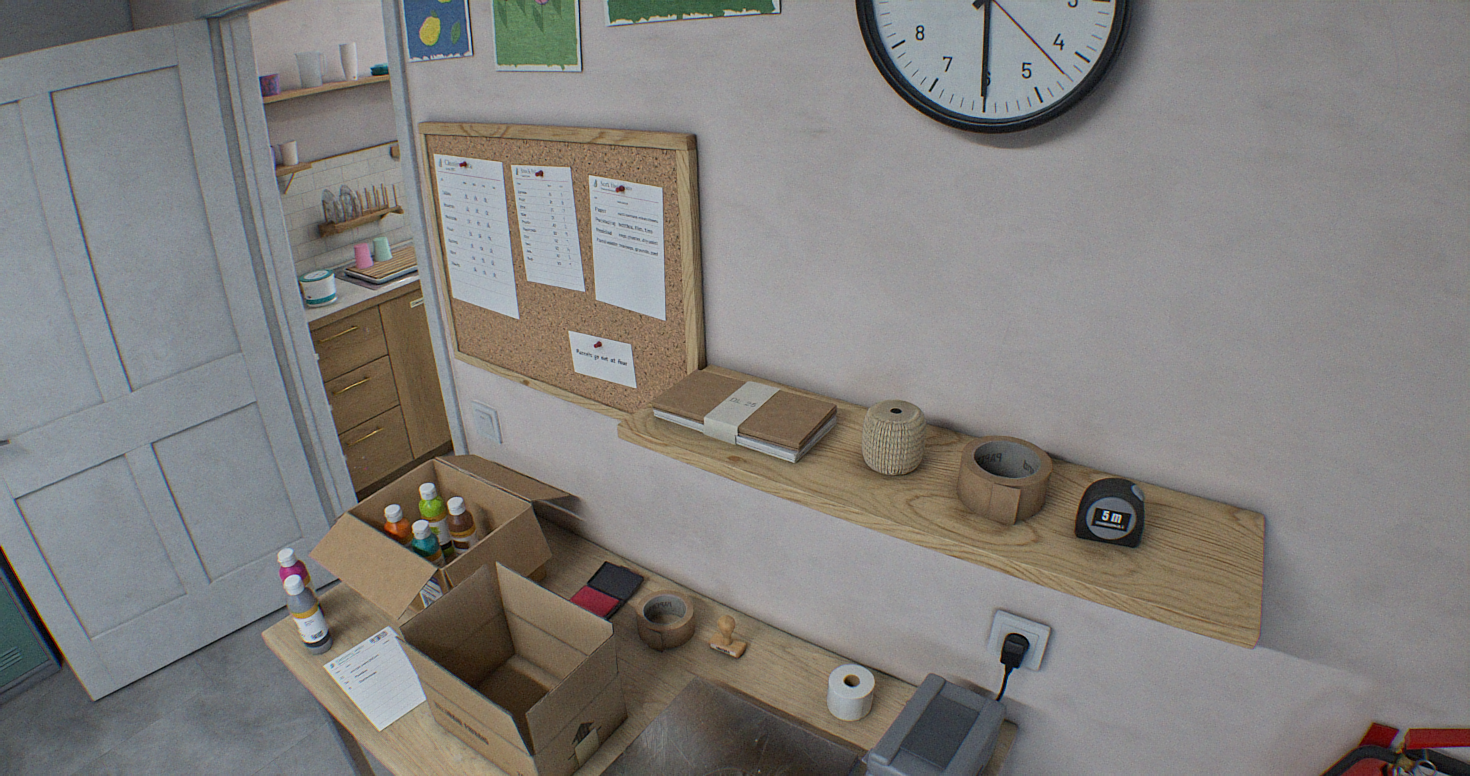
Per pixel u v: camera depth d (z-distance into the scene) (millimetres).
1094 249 795
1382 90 563
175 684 2107
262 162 2154
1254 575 678
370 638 1281
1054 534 772
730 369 1168
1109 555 733
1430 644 680
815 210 984
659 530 1418
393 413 3128
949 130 843
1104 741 1009
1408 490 659
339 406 2890
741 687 1200
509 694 1176
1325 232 642
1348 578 727
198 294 2062
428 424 3302
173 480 2114
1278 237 673
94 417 1868
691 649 1282
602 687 1062
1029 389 900
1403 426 646
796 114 948
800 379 1098
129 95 1749
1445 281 580
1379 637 719
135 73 1744
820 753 1008
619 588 1422
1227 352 743
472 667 1174
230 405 2210
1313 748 809
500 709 910
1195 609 647
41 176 1607
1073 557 736
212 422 2185
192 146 1933
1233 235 700
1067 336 849
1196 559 712
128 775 1747
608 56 1082
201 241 2030
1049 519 796
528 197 1261
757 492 1231
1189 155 700
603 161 1136
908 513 823
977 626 1073
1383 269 616
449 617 1122
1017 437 932
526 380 1445
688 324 1150
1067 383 869
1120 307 800
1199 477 807
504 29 1177
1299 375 702
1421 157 560
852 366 1039
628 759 1005
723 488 1274
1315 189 634
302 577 1269
